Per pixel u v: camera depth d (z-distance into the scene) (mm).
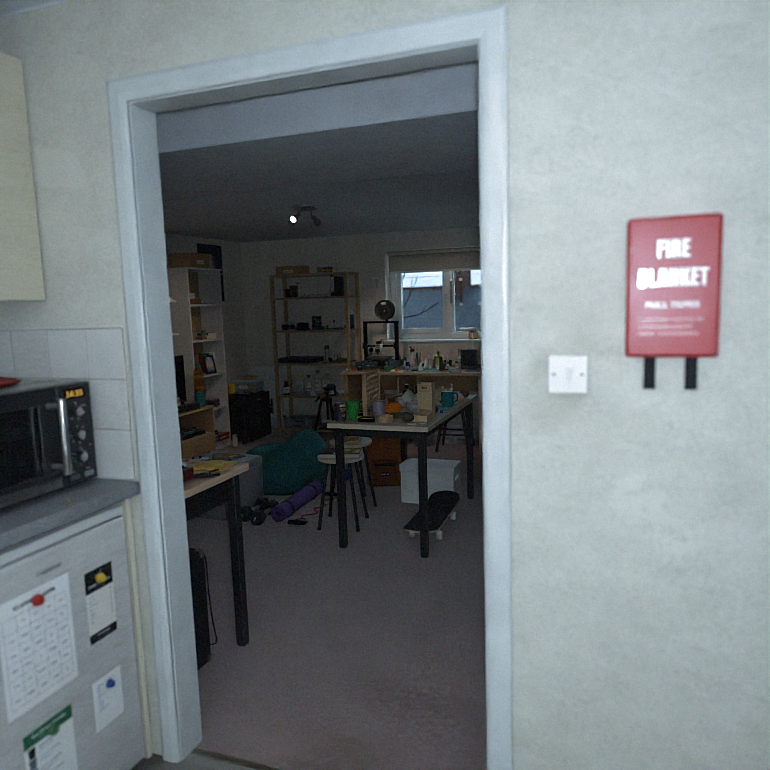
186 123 2517
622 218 1369
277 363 6887
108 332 1893
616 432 1431
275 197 4269
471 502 4504
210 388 6612
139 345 1847
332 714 2228
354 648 2650
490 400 1507
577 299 1422
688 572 1416
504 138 1418
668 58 1299
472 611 2934
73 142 1851
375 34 1486
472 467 4551
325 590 3194
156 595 1949
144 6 1710
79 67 1809
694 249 1292
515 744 1616
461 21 1416
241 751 2058
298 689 2380
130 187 1789
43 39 1840
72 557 1720
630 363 1401
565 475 1483
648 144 1333
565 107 1379
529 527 1529
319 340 7027
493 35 1396
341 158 2779
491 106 1418
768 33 1235
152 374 1869
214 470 2477
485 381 1508
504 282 1459
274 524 4179
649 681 1478
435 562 3493
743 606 1386
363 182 3833
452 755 2009
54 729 1657
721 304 1324
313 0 1544
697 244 1289
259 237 6739
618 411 1423
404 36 1464
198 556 2481
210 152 2598
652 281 1327
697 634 1427
